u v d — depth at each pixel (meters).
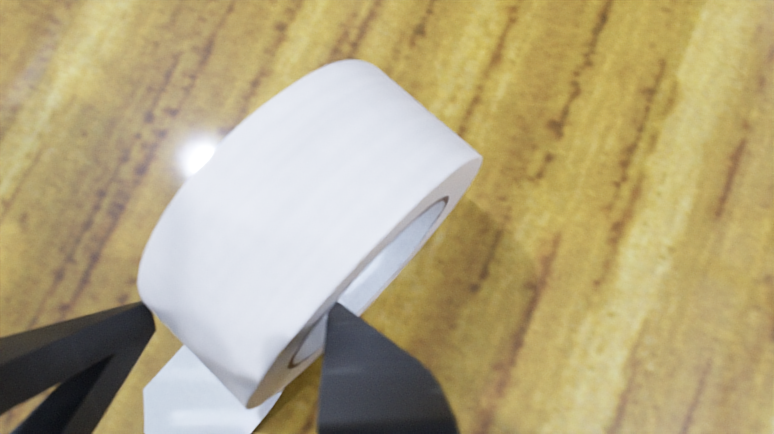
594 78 0.213
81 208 0.210
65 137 0.216
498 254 0.201
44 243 0.208
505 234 0.202
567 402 0.190
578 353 0.193
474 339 0.195
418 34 0.220
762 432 0.185
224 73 0.219
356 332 0.111
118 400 0.195
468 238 0.202
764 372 0.189
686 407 0.188
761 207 0.201
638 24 0.217
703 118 0.208
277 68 0.219
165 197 0.210
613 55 0.215
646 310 0.195
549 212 0.203
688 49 0.214
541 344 0.194
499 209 0.204
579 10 0.219
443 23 0.220
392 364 0.091
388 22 0.221
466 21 0.220
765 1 0.217
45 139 0.216
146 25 0.225
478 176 0.207
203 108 0.217
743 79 0.211
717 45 0.214
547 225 0.202
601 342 0.193
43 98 0.220
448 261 0.201
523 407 0.190
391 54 0.218
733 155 0.205
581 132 0.209
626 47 0.215
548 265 0.199
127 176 0.212
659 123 0.208
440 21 0.220
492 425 0.189
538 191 0.205
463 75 0.215
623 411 0.188
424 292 0.199
